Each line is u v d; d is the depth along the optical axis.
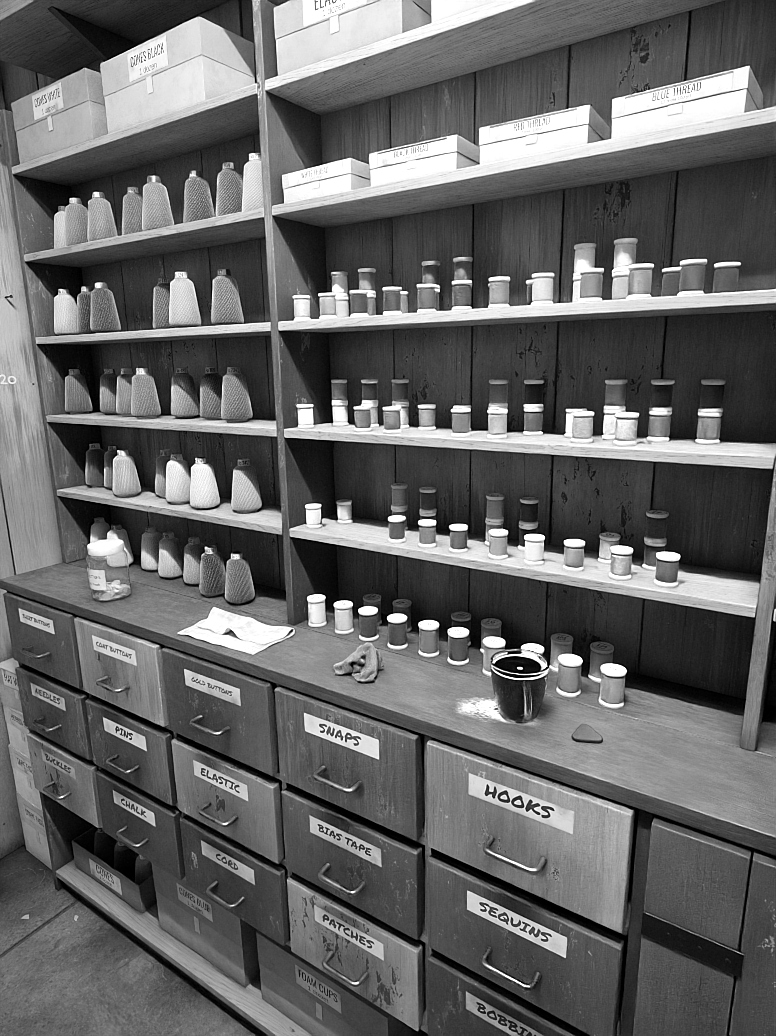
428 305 1.020
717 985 0.775
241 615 1.365
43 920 1.746
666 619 1.034
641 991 0.834
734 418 0.924
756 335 0.889
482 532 1.187
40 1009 1.504
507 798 0.891
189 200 1.298
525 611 1.171
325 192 1.074
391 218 1.161
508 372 1.097
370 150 1.155
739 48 0.835
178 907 1.564
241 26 1.270
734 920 0.747
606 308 0.853
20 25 1.340
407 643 1.207
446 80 1.054
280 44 1.056
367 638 1.227
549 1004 0.924
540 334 1.053
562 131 0.856
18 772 1.915
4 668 1.819
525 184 0.954
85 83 1.323
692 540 0.989
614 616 1.081
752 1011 0.758
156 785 1.394
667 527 1.005
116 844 1.781
